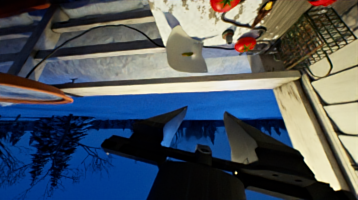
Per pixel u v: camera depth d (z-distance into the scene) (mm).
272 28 322
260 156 76
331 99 331
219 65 962
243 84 459
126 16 725
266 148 76
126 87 490
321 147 337
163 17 286
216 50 419
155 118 106
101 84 488
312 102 374
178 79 448
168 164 74
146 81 464
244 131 97
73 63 1006
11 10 817
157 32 852
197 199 52
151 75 1008
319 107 354
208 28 321
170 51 336
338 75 305
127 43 632
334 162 317
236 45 359
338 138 313
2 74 290
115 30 884
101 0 810
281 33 341
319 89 355
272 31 333
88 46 666
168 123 103
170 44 328
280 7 263
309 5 259
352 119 287
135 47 612
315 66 363
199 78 437
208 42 377
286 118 457
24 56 670
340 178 304
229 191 57
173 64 352
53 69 1081
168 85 467
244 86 485
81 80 1281
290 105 434
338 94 312
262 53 440
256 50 421
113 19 731
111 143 108
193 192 54
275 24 309
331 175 316
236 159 106
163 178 66
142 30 860
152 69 971
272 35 348
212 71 1019
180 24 307
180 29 318
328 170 323
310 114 369
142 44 614
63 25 780
